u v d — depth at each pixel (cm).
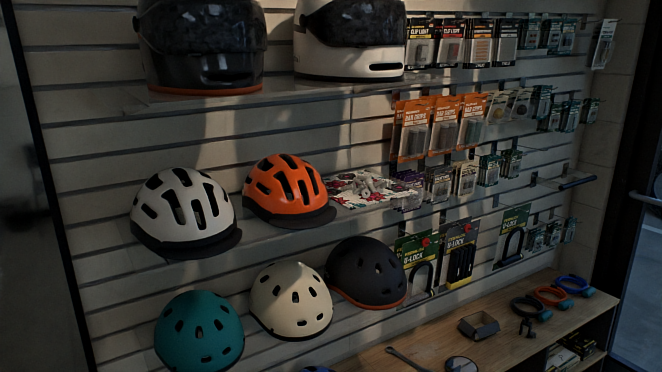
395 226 154.7
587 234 214.0
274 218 98.4
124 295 110.4
